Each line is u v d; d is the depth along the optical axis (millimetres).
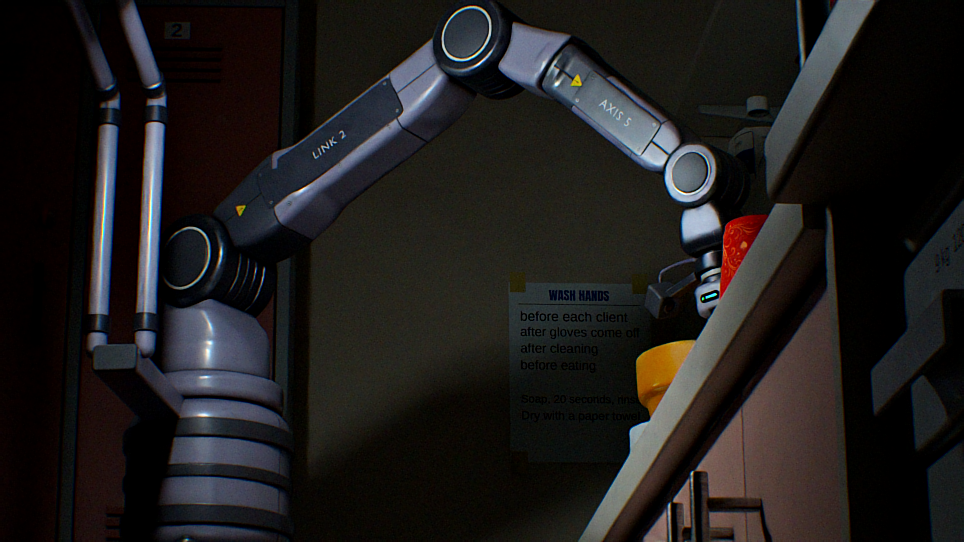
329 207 2000
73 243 2776
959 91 907
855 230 1030
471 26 1907
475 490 3034
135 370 1851
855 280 1021
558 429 3070
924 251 953
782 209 1102
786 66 2948
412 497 3024
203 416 1920
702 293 1732
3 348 2723
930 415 938
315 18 3251
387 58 3239
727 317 1259
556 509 3034
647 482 1620
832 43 904
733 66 2948
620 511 1736
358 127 1959
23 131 2821
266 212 1984
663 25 3291
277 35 2893
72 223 2788
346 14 3257
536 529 3022
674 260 3168
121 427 2702
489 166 3194
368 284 3121
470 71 1901
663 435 1506
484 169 3192
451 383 3082
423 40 3253
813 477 1114
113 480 2679
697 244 1747
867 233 1030
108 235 1816
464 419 3066
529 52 1883
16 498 2662
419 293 3122
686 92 3038
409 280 3128
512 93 1949
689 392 1395
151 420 1929
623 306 3137
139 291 1795
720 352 1281
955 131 952
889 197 1037
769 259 1135
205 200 2809
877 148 973
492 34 1897
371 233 3146
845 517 990
